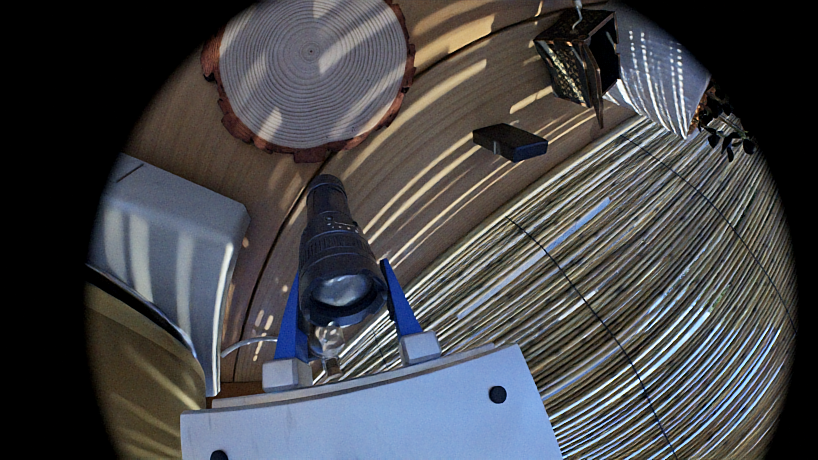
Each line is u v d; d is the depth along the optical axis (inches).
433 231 8.05
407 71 2.38
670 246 4.42
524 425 2.03
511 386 2.27
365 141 3.72
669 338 4.23
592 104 3.11
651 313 4.76
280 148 2.58
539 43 2.01
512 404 2.15
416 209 6.61
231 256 2.49
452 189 6.51
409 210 6.50
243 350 7.11
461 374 2.19
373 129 3.38
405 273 9.63
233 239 2.36
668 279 4.44
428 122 3.94
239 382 8.83
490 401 2.10
